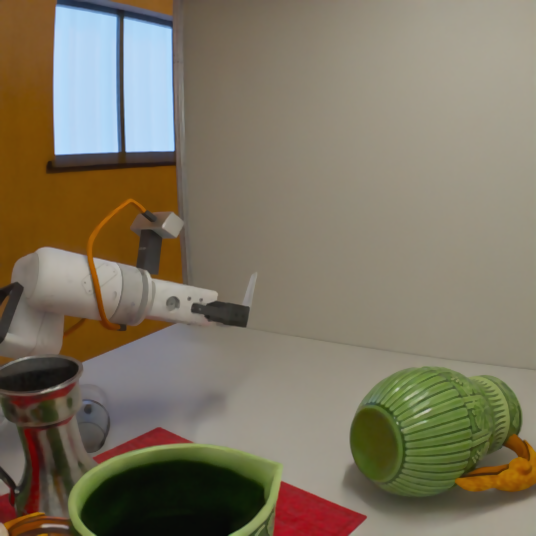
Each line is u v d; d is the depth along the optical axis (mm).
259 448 685
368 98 954
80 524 211
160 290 589
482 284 910
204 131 1179
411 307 998
